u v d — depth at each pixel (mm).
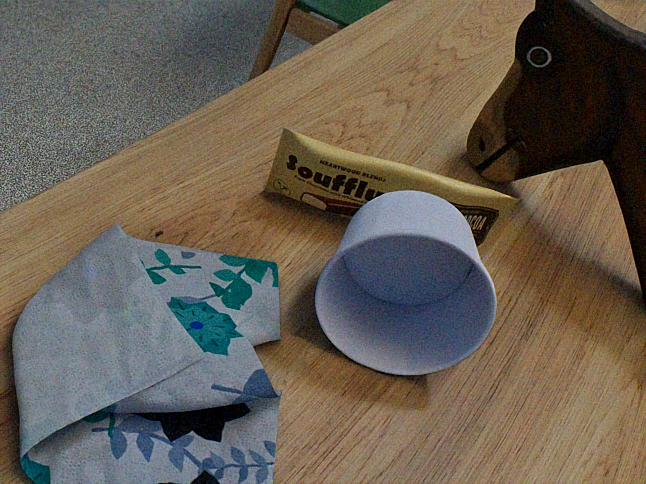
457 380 328
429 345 334
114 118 1743
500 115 457
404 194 351
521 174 447
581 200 461
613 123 376
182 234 417
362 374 333
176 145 491
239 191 454
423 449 293
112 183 452
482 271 291
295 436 302
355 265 377
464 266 346
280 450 295
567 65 401
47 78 1871
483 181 476
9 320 352
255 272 392
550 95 416
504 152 458
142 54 2017
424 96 572
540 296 379
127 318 328
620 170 375
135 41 2077
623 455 280
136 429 300
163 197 444
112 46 2042
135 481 277
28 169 1553
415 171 391
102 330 321
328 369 336
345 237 349
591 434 293
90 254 366
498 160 464
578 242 421
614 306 370
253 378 293
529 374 329
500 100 455
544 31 413
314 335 355
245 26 2217
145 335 319
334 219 435
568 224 437
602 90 380
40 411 283
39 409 284
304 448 296
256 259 401
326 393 323
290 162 427
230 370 299
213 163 477
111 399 289
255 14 2295
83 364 304
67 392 291
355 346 343
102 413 307
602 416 302
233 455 291
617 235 428
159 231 418
